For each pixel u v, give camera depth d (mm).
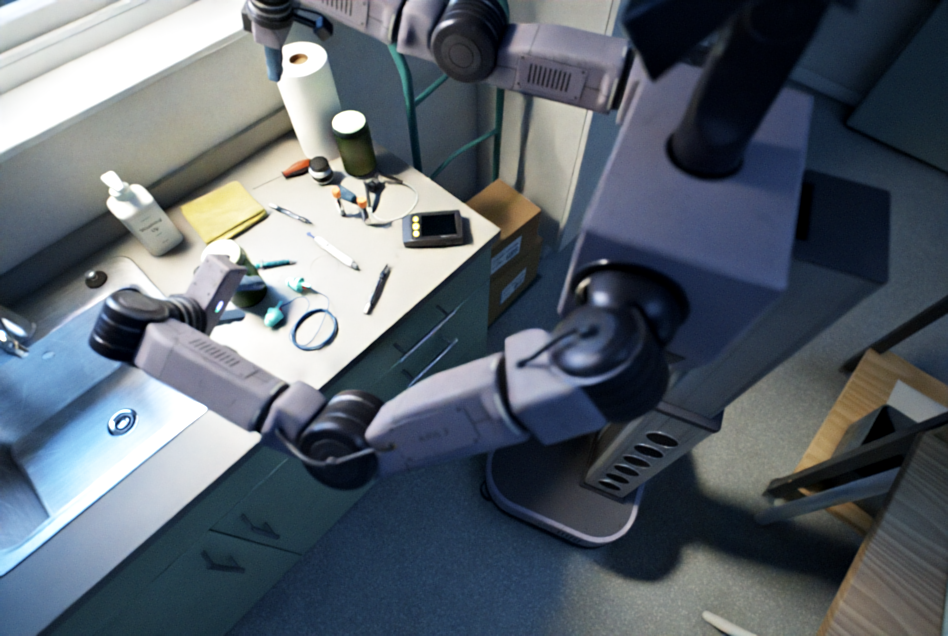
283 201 1138
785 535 1616
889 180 2370
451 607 1522
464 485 1698
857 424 1557
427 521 1643
